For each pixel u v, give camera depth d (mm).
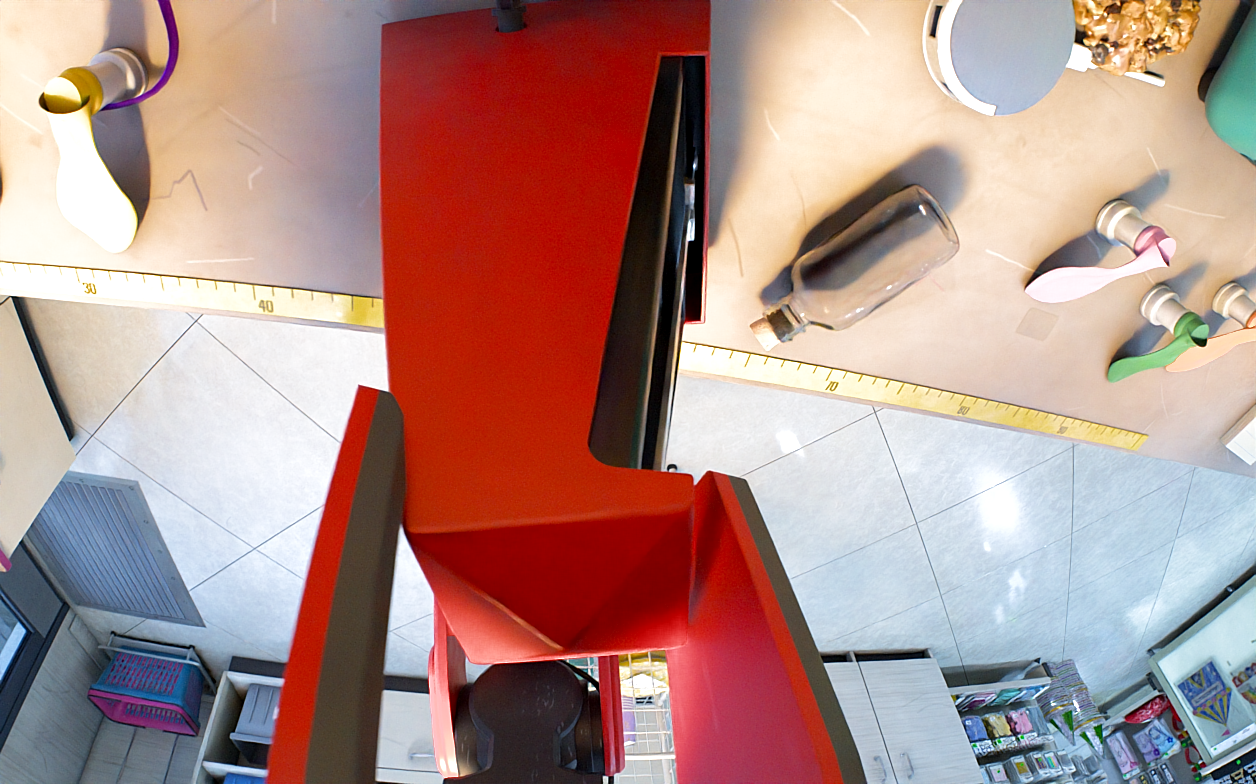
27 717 1625
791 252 279
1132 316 318
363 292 273
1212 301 314
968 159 250
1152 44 193
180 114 204
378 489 68
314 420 1438
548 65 149
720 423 1567
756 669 79
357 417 75
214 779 1939
